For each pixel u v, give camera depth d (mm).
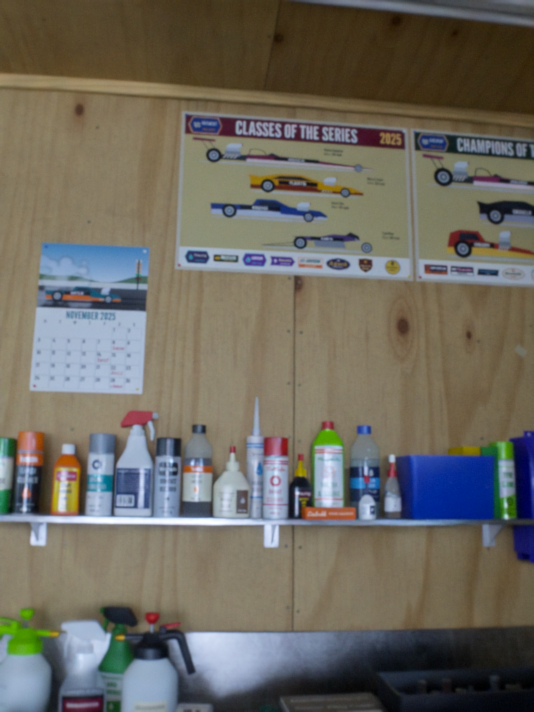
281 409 1836
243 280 1893
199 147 1954
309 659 1698
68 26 1712
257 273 1902
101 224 1877
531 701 1305
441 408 1889
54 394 1773
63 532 1709
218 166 1949
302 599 1746
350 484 1759
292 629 1736
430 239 1983
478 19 1542
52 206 1870
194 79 1944
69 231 1862
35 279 1825
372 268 1944
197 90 1970
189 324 1851
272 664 1685
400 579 1785
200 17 1679
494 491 1727
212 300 1872
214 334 1854
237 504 1652
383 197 1991
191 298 1866
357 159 2006
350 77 1924
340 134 2015
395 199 1995
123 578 1704
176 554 1731
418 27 1702
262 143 1980
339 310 1909
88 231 1869
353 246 1950
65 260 1843
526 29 1696
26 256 1835
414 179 2015
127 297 1844
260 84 1966
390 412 1870
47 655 1628
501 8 1561
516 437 1849
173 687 1408
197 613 1709
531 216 2038
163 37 1757
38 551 1693
